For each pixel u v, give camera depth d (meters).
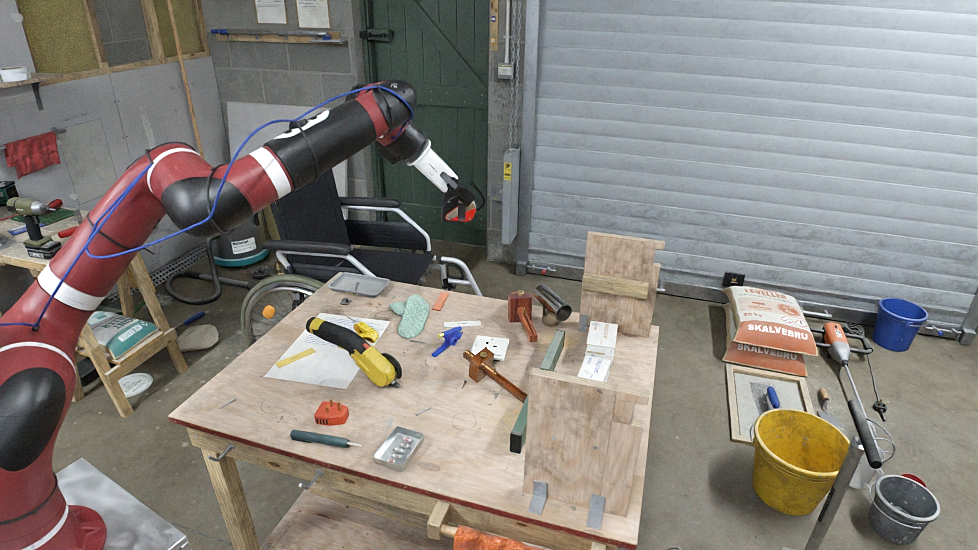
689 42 2.766
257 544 1.464
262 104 3.672
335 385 1.308
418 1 3.282
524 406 1.182
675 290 3.301
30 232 1.981
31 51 2.579
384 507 1.581
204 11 3.531
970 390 2.557
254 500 1.973
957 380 2.625
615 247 1.422
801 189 2.882
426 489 1.046
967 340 2.873
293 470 1.166
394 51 3.460
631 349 1.457
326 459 1.106
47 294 0.926
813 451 2.050
